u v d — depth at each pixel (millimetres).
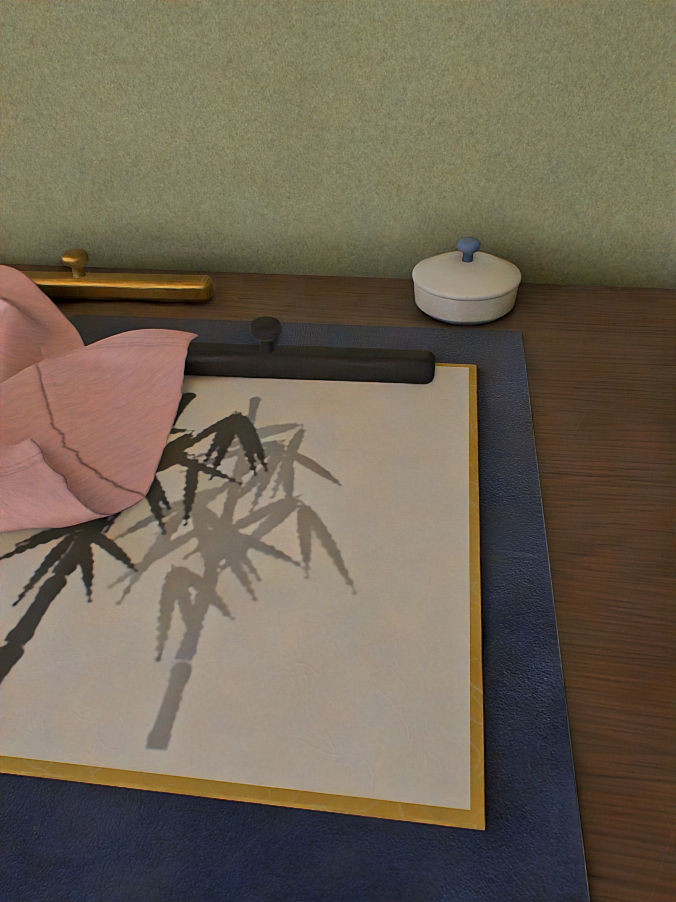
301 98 529
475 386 437
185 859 232
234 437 403
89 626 303
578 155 524
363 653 289
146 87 540
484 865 228
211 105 541
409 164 545
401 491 364
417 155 540
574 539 343
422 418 413
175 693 277
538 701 273
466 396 429
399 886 224
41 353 475
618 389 441
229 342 494
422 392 433
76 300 558
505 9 478
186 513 356
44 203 607
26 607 312
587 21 475
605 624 304
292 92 527
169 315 534
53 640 298
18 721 269
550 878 225
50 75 545
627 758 258
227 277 583
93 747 260
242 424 413
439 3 481
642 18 470
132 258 625
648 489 369
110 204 599
